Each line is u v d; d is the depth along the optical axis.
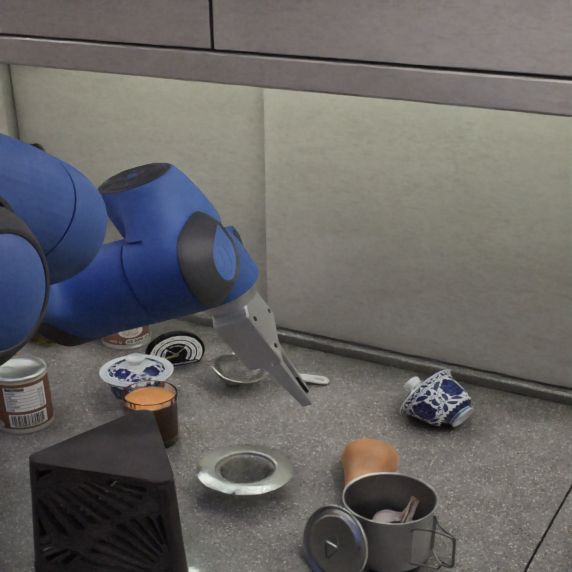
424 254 1.437
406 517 1.103
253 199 1.566
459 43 1.079
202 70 1.251
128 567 1.024
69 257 0.628
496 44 1.061
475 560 1.096
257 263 1.618
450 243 1.409
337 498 1.210
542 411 1.401
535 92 1.064
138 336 1.597
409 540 1.049
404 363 1.519
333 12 1.133
